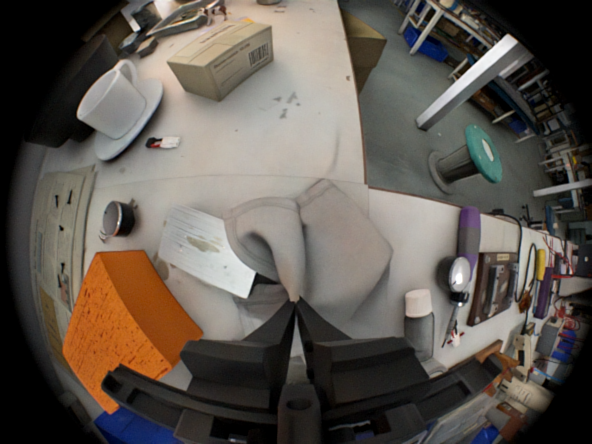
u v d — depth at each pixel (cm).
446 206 17.4
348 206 14.8
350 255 13.8
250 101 16.0
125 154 14.4
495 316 18.2
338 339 6.4
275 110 16.2
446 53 105.6
